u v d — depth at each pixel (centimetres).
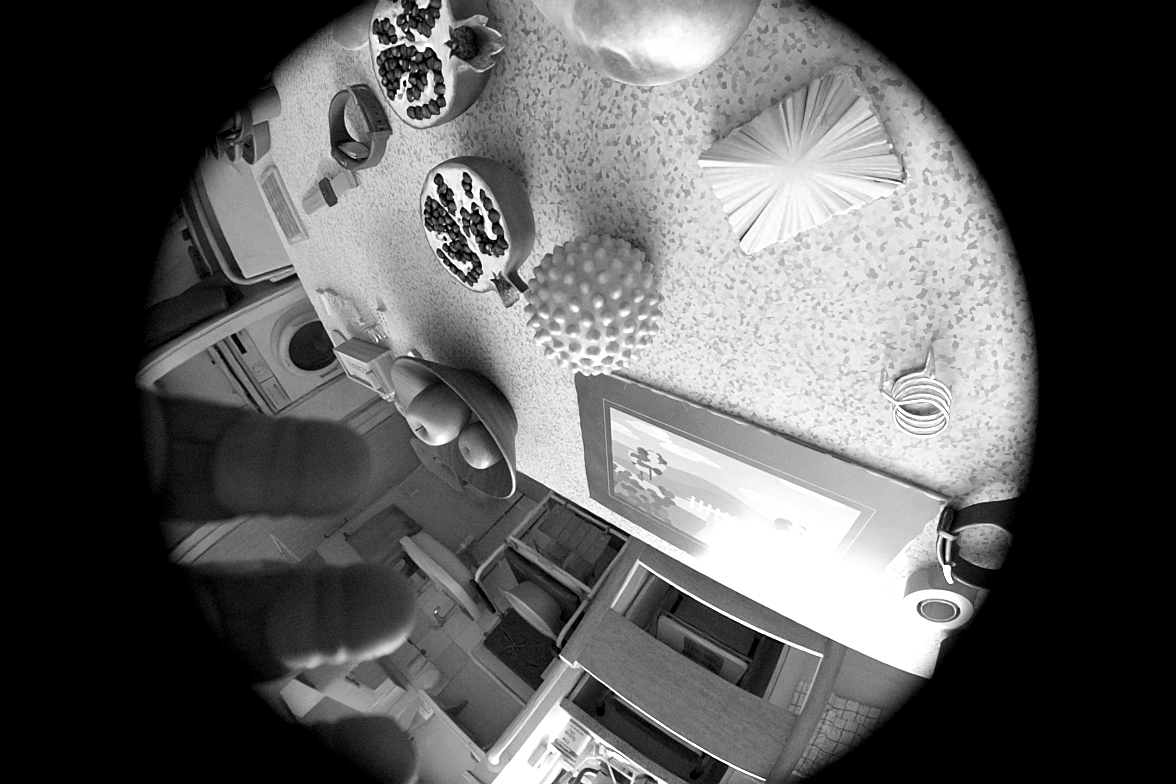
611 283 20.7
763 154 16.2
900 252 16.5
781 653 132.0
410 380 50.7
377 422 268.4
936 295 16.4
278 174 52.6
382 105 31.4
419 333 52.4
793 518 29.5
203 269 188.4
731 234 21.1
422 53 19.5
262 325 203.3
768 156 16.1
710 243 22.1
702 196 20.8
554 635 166.4
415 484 293.6
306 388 234.6
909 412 20.1
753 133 15.9
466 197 24.2
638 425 34.6
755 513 31.9
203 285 171.6
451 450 56.5
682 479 35.2
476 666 190.1
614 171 23.0
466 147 28.7
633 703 57.6
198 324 173.5
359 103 30.2
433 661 192.5
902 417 19.9
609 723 165.0
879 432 22.0
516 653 184.0
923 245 15.7
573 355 22.6
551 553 190.6
